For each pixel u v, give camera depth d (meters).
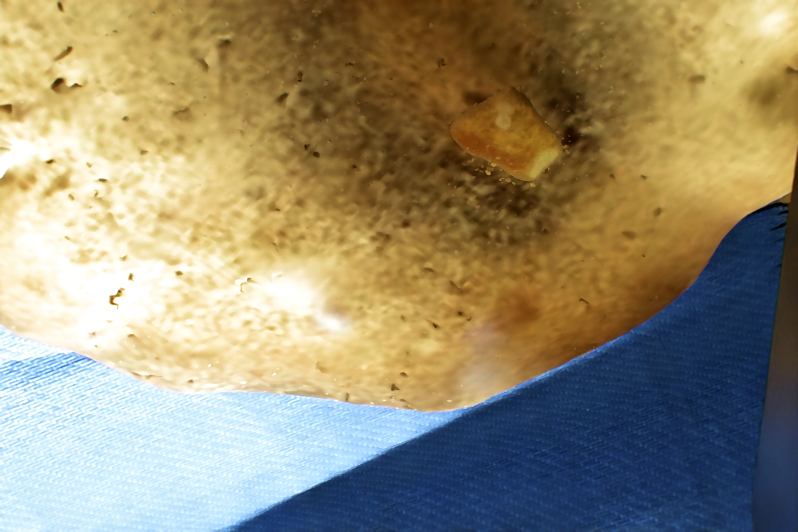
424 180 0.183
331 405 0.227
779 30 0.180
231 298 0.189
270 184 0.181
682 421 0.230
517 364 0.200
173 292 0.189
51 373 0.218
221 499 0.234
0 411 0.221
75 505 0.232
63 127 0.176
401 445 0.232
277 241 0.184
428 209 0.185
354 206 0.183
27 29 0.171
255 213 0.183
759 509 0.140
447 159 0.182
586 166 0.185
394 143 0.181
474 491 0.234
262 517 0.236
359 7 0.172
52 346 0.216
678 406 0.229
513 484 0.233
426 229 0.186
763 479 0.139
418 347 0.196
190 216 0.183
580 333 0.198
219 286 0.188
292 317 0.191
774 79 0.184
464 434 0.232
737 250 0.219
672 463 0.231
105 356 0.198
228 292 0.188
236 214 0.183
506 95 0.177
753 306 0.225
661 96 0.181
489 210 0.186
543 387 0.229
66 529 0.234
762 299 0.224
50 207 0.181
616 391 0.230
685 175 0.187
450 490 0.234
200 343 0.193
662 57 0.179
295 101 0.177
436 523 0.235
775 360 0.136
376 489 0.234
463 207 0.186
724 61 0.180
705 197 0.190
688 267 0.196
